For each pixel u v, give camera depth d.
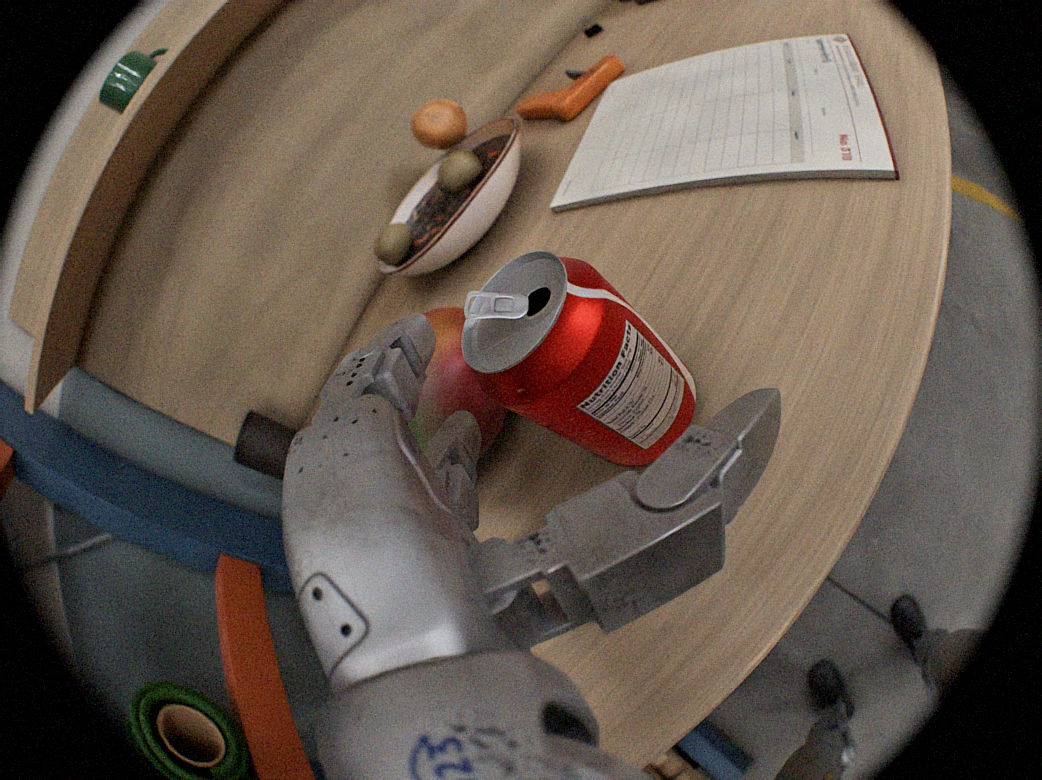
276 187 0.486
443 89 0.546
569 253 0.334
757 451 0.098
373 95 0.499
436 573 0.072
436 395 0.249
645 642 0.172
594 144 0.366
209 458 0.581
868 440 0.137
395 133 0.542
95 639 0.470
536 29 0.563
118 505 0.393
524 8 0.534
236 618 0.416
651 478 0.093
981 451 0.495
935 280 0.126
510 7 0.523
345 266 0.587
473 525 0.169
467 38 0.521
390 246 0.440
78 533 0.437
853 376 0.152
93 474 0.386
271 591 0.727
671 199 0.278
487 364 0.161
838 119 0.182
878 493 0.696
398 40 0.474
